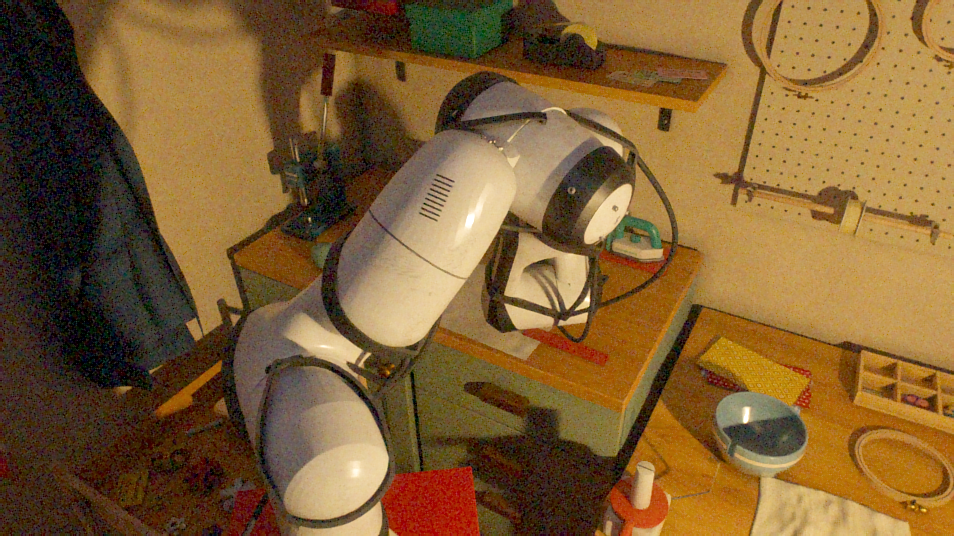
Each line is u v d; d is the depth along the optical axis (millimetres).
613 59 1244
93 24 1083
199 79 1286
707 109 1273
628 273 1350
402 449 1483
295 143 1398
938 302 1234
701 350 1358
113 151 1041
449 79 1544
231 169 1415
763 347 1363
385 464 555
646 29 1255
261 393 580
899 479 1089
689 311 1485
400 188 554
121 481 1169
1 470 1092
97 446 1311
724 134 1280
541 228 624
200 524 1100
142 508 1127
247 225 1499
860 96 1113
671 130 1331
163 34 1195
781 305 1401
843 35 1081
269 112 1465
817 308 1363
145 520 1108
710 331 1408
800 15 1098
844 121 1144
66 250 1013
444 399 1341
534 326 988
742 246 1379
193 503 1134
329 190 1524
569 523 1334
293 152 1409
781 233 1322
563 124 608
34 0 923
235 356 638
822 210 1181
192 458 1214
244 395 601
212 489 1157
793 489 1073
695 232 1418
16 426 1155
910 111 1086
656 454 1139
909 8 1018
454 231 546
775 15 1133
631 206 1466
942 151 1092
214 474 1176
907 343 1303
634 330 1200
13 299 1091
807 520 1027
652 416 1211
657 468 1115
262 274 1412
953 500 1055
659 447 1152
